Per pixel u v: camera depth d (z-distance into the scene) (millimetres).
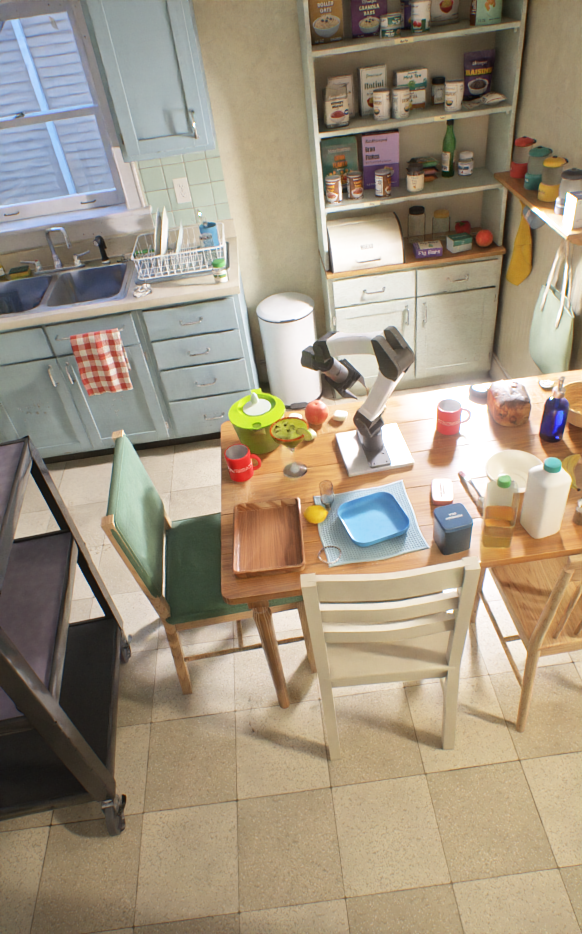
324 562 1687
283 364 3330
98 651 2218
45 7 2612
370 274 3038
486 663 2218
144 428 3206
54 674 1607
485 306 3185
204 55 2654
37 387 2989
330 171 2896
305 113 2836
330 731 1919
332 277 3000
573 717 2035
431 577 1392
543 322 2576
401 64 2718
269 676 2282
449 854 1782
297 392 3445
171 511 3009
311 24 2508
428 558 1660
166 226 2791
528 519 1657
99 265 3085
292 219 3151
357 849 1820
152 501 2042
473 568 1375
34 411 3077
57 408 3078
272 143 2908
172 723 2186
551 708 2067
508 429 2021
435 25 2567
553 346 2516
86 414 3108
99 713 2033
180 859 1854
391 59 2703
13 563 1936
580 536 1654
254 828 1896
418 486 1872
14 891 1840
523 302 2939
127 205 3023
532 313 2855
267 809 1933
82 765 1704
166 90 2459
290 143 2915
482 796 1888
